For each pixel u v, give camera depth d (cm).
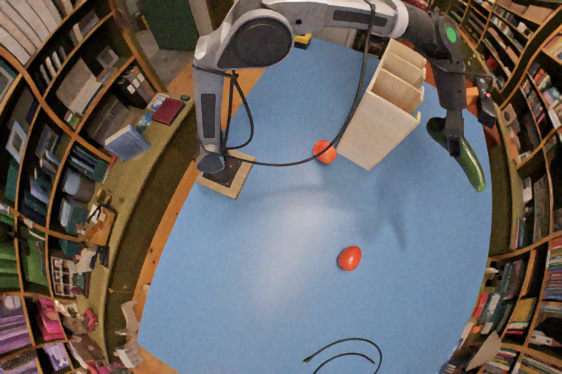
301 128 57.2
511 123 73.1
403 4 12.2
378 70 33.6
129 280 104.1
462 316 35.2
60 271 51.9
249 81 180.5
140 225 109.4
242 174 50.5
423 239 46.1
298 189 50.9
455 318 35.6
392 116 32.2
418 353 32.9
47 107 30.6
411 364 31.4
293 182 51.5
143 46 225.1
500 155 83.4
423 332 35.9
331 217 48.5
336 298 41.6
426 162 54.4
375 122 36.2
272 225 47.7
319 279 43.3
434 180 52.3
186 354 34.4
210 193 50.2
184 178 145.0
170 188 133.4
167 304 39.5
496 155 89.0
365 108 34.7
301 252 45.5
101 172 95.7
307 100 61.1
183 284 41.9
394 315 39.1
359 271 43.8
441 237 46.0
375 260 44.6
